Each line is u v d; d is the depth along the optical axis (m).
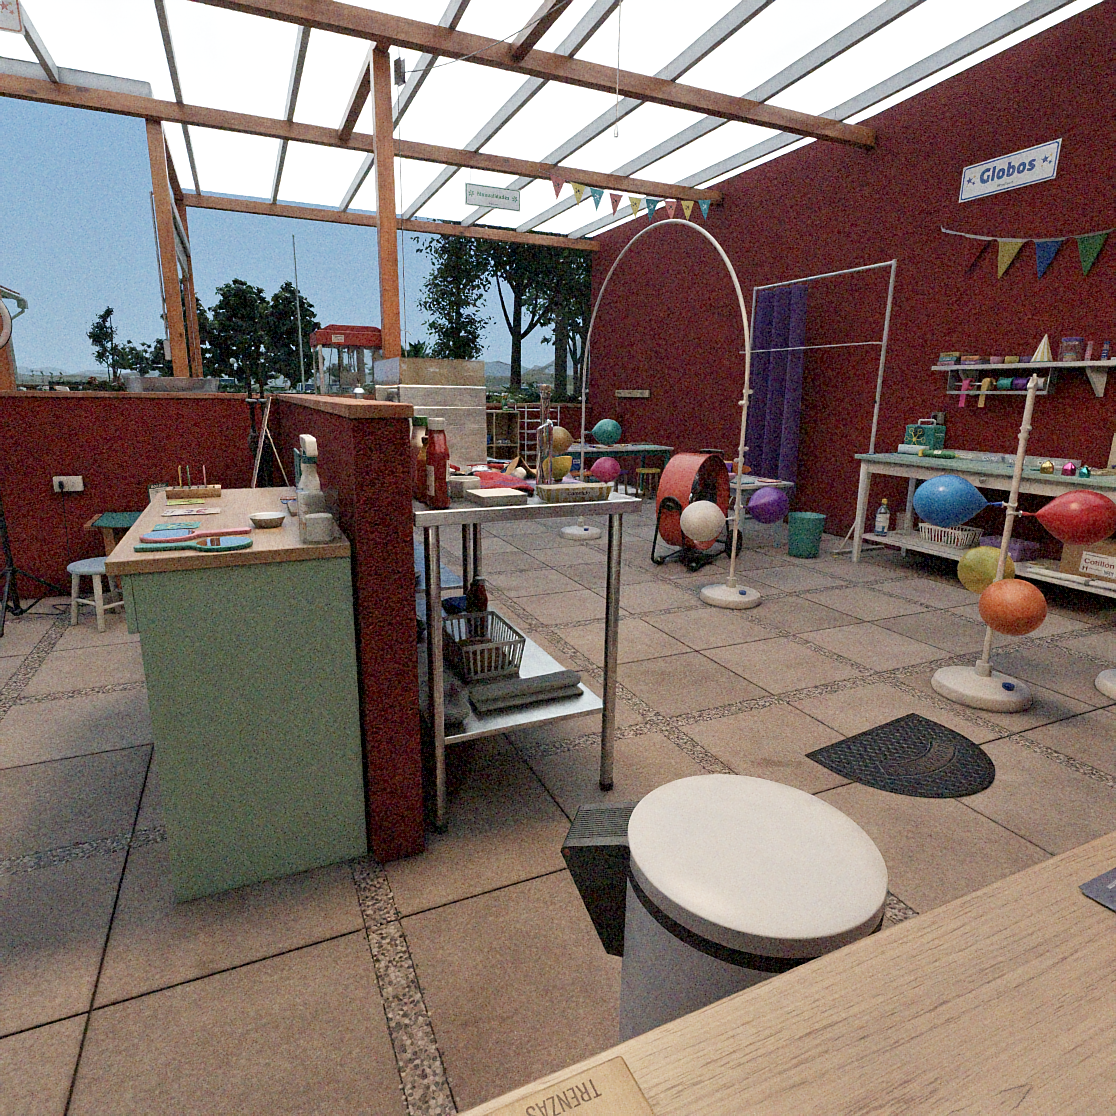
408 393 2.229
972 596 3.979
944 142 4.545
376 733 1.572
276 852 1.587
